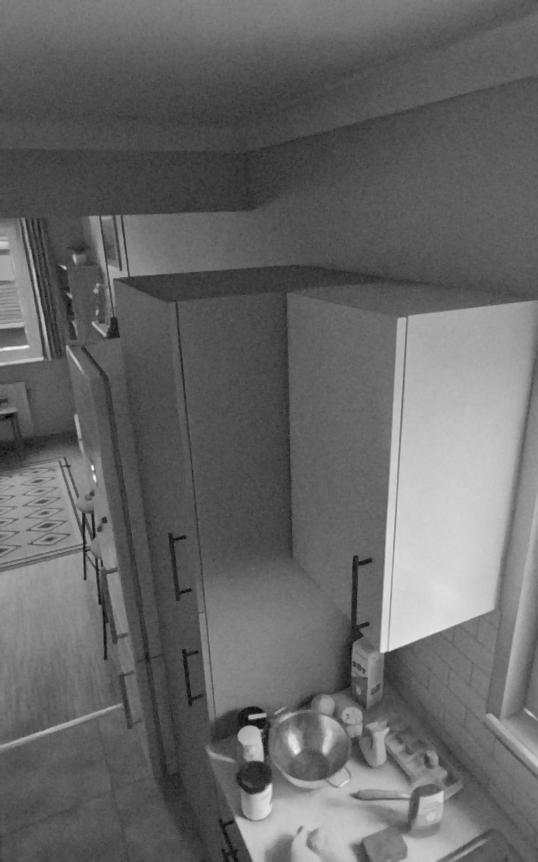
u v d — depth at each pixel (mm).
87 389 1839
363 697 1721
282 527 1486
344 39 1032
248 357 1281
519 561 1233
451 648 1505
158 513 1711
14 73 1197
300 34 995
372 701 1732
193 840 2271
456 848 1352
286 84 1381
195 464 1315
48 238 5676
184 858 2208
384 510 1070
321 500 1304
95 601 3706
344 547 1246
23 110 1603
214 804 1795
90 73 1217
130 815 2374
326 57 1150
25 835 2309
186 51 1076
